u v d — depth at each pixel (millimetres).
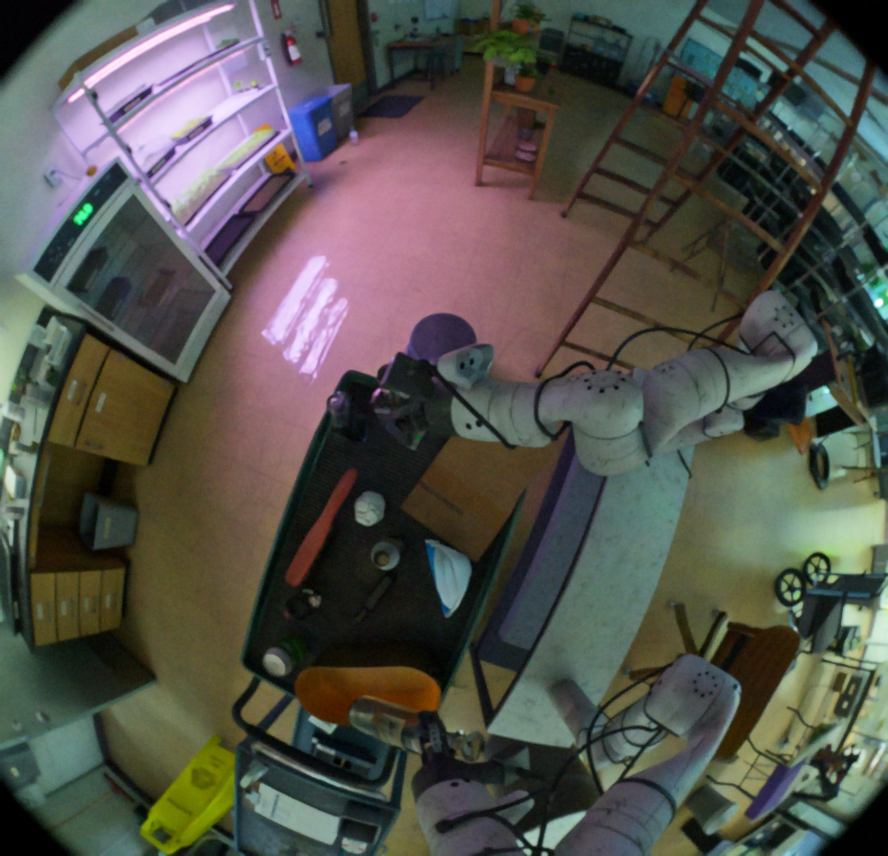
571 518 1220
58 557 754
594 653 702
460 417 355
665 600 1341
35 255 373
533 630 1105
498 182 2072
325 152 2153
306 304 1741
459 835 105
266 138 1410
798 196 1044
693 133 432
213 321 1655
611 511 805
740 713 470
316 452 706
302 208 1987
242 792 417
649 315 1775
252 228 1730
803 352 204
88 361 831
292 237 1899
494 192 2031
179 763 892
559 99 1251
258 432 1543
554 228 1940
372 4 1338
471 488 695
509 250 1863
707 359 242
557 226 1948
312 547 601
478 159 1800
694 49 1627
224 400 1586
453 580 565
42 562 613
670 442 768
